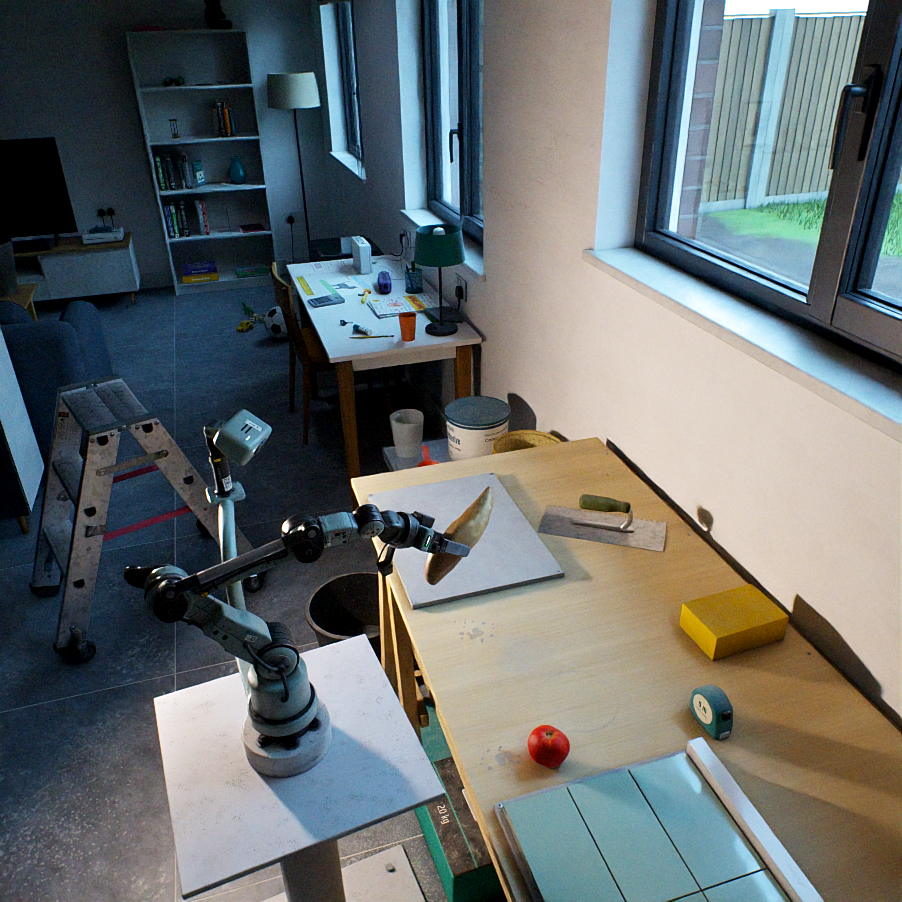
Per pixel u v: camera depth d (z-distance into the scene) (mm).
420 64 3699
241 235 6002
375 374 4535
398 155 3958
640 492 1933
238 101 5831
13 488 3080
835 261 1410
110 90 5582
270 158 6102
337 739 1316
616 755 1248
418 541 1211
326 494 3472
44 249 5484
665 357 1838
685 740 1271
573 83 2054
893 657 1306
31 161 5399
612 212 2057
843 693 1351
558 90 2143
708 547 1728
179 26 5527
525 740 1278
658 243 1999
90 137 5679
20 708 2415
